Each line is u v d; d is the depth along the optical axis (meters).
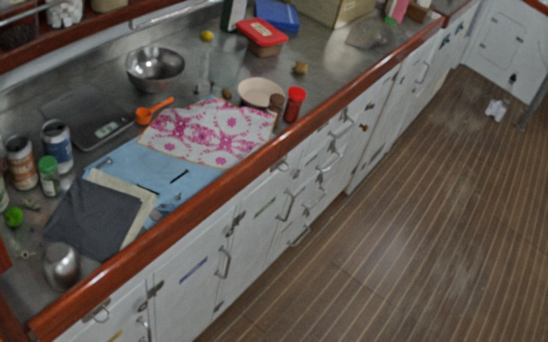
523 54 3.599
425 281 2.073
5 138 0.949
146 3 0.940
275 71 1.384
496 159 2.978
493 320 1.959
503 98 3.733
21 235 0.781
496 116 3.372
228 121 1.113
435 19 2.111
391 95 1.961
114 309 0.878
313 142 1.394
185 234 0.927
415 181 2.601
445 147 2.929
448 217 2.436
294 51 1.504
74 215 0.834
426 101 3.057
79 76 1.176
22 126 0.991
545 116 3.732
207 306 1.442
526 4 3.353
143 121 1.071
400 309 1.930
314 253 2.076
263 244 1.581
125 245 0.825
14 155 0.784
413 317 1.908
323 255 2.077
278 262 1.999
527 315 2.010
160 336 1.219
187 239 1.002
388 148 2.718
